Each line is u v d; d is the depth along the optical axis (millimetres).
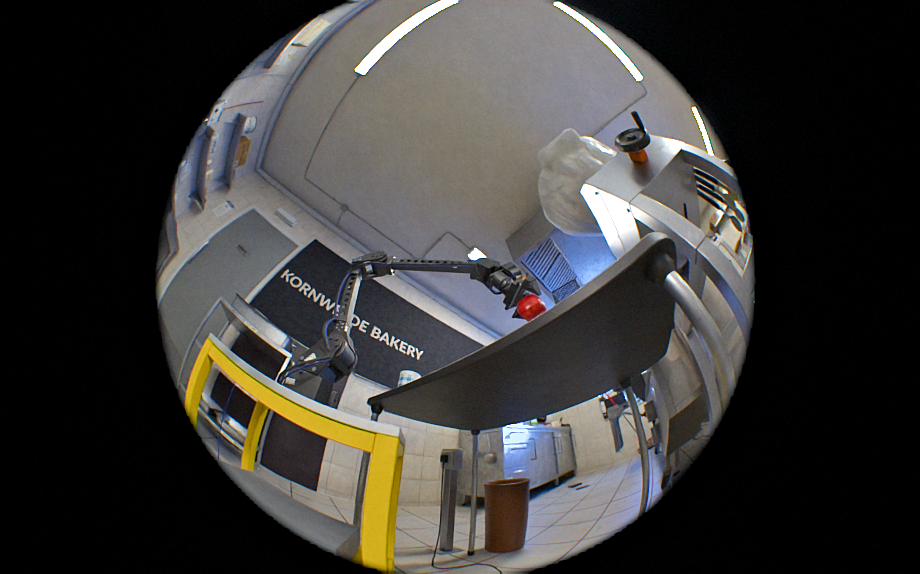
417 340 2153
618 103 1011
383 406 525
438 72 1152
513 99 1307
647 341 261
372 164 1791
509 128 1517
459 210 2127
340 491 638
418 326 2298
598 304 196
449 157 1755
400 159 1769
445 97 1343
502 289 594
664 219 202
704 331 67
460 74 1166
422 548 212
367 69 1024
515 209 2076
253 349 866
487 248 2420
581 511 364
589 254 1872
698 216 241
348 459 895
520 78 1135
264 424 612
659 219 213
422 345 2157
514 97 1291
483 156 1731
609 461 1292
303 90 1020
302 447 720
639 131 231
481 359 276
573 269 2009
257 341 754
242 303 696
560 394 402
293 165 1674
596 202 476
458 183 1931
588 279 2090
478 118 1478
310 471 615
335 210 2128
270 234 1446
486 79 1188
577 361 286
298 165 1687
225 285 848
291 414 159
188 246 478
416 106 1403
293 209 1839
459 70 1134
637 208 269
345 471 802
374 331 1827
